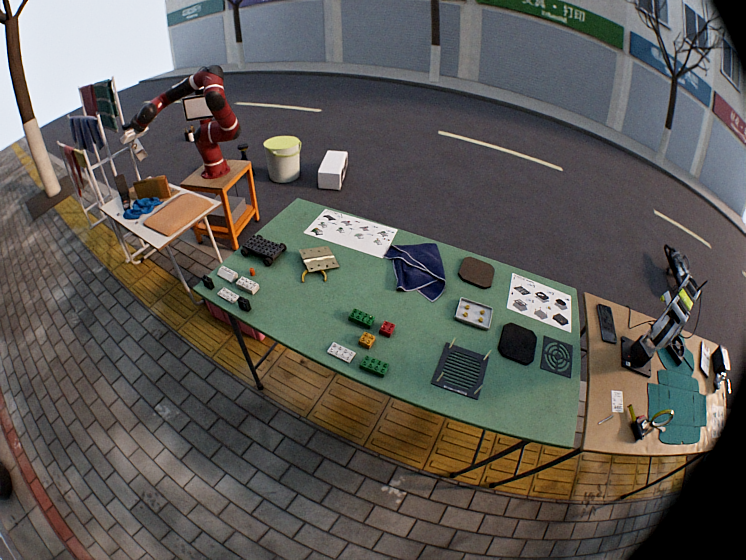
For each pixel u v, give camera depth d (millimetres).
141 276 1995
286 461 1031
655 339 312
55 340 1470
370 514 790
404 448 1030
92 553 446
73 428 1013
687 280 300
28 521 411
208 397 1287
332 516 801
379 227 1108
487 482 788
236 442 1099
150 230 1481
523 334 658
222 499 861
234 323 988
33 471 700
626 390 391
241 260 1005
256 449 1075
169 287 1908
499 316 734
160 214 1559
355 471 970
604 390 433
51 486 677
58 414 1054
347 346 725
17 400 1030
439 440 1028
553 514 494
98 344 1501
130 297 1825
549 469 712
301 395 1303
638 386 375
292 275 940
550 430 421
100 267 2072
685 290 276
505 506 652
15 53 2034
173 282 1940
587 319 642
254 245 1015
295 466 1010
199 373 1398
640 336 451
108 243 2321
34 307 1683
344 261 977
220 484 922
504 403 523
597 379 471
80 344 1477
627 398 370
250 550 661
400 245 1006
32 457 770
